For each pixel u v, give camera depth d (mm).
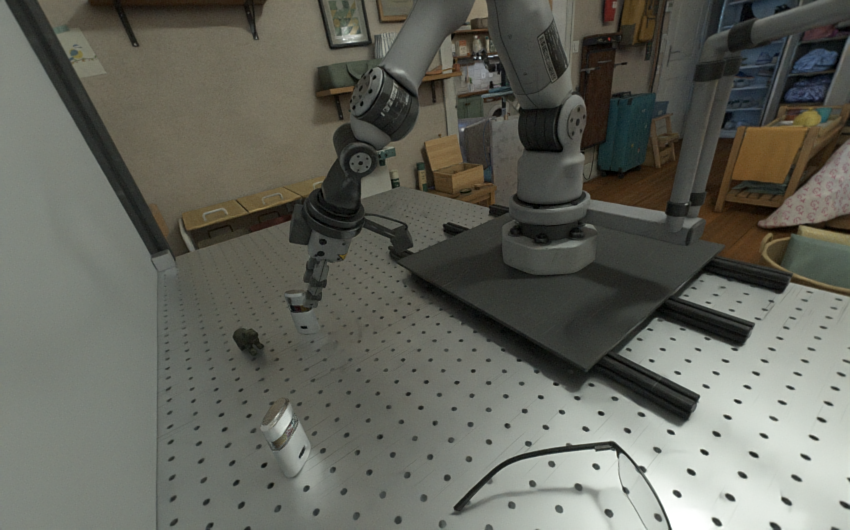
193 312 618
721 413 318
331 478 313
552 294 473
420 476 304
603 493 273
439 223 845
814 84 3505
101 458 264
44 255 321
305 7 1627
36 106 497
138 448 328
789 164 2088
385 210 995
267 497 306
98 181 653
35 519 182
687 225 408
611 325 402
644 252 539
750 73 4160
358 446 338
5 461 181
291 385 424
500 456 310
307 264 469
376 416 366
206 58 1473
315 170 1893
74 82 665
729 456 284
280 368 454
